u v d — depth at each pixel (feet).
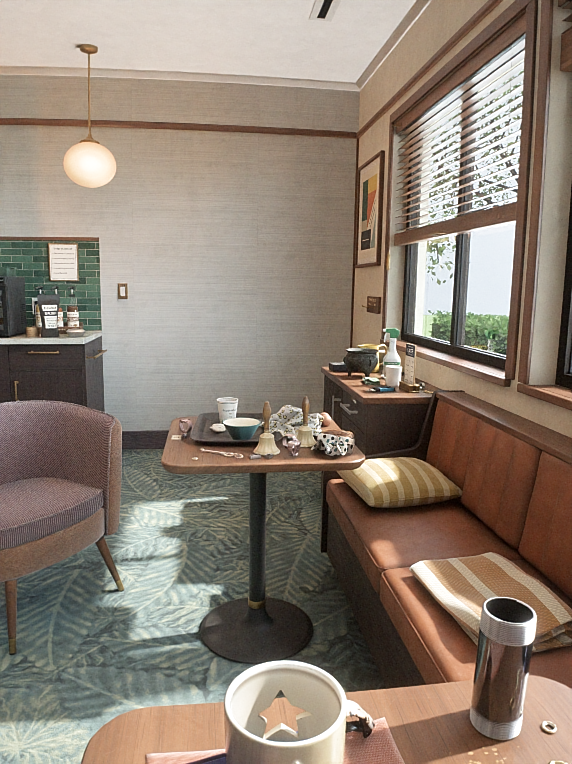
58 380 11.727
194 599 7.368
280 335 14.168
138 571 8.061
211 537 9.236
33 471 7.780
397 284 11.497
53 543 6.586
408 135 10.387
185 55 11.754
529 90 6.144
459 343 9.222
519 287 6.487
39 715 5.211
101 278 13.366
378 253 11.893
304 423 5.998
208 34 10.722
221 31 10.586
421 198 11.265
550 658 3.984
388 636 5.271
